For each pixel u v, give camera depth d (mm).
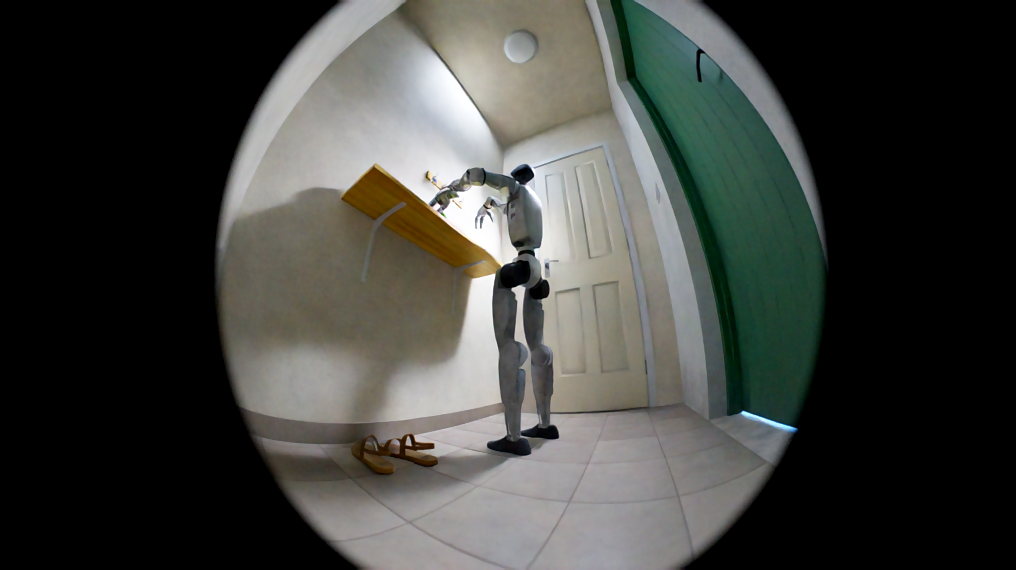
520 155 2373
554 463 649
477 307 1608
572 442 851
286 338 505
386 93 1003
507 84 1855
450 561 203
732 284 730
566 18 1264
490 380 1594
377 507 304
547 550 244
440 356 1199
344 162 785
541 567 202
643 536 225
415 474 516
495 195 2149
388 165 1027
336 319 707
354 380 725
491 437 979
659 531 221
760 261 496
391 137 1049
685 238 957
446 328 1285
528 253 1105
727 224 701
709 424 650
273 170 469
